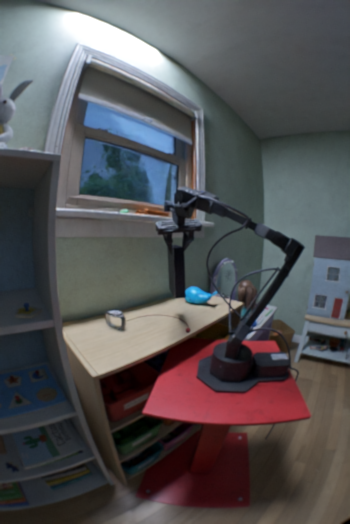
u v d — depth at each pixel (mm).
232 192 1507
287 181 1873
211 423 330
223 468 551
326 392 927
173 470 568
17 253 520
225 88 1220
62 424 505
